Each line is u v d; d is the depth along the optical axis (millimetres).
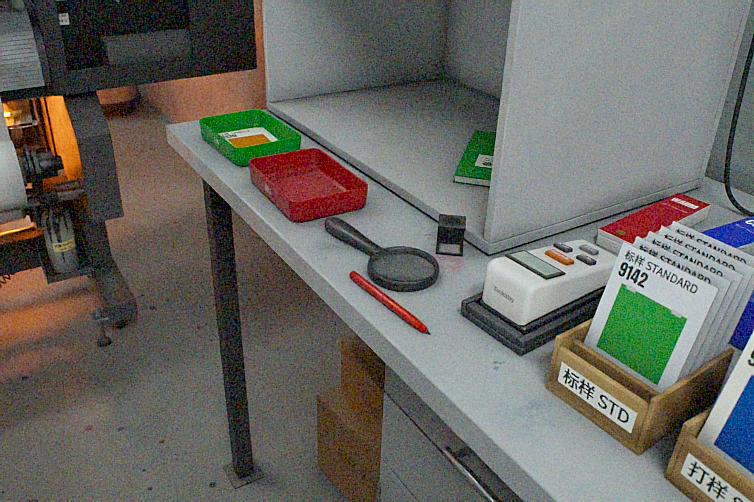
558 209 861
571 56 752
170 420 1816
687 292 534
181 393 1912
